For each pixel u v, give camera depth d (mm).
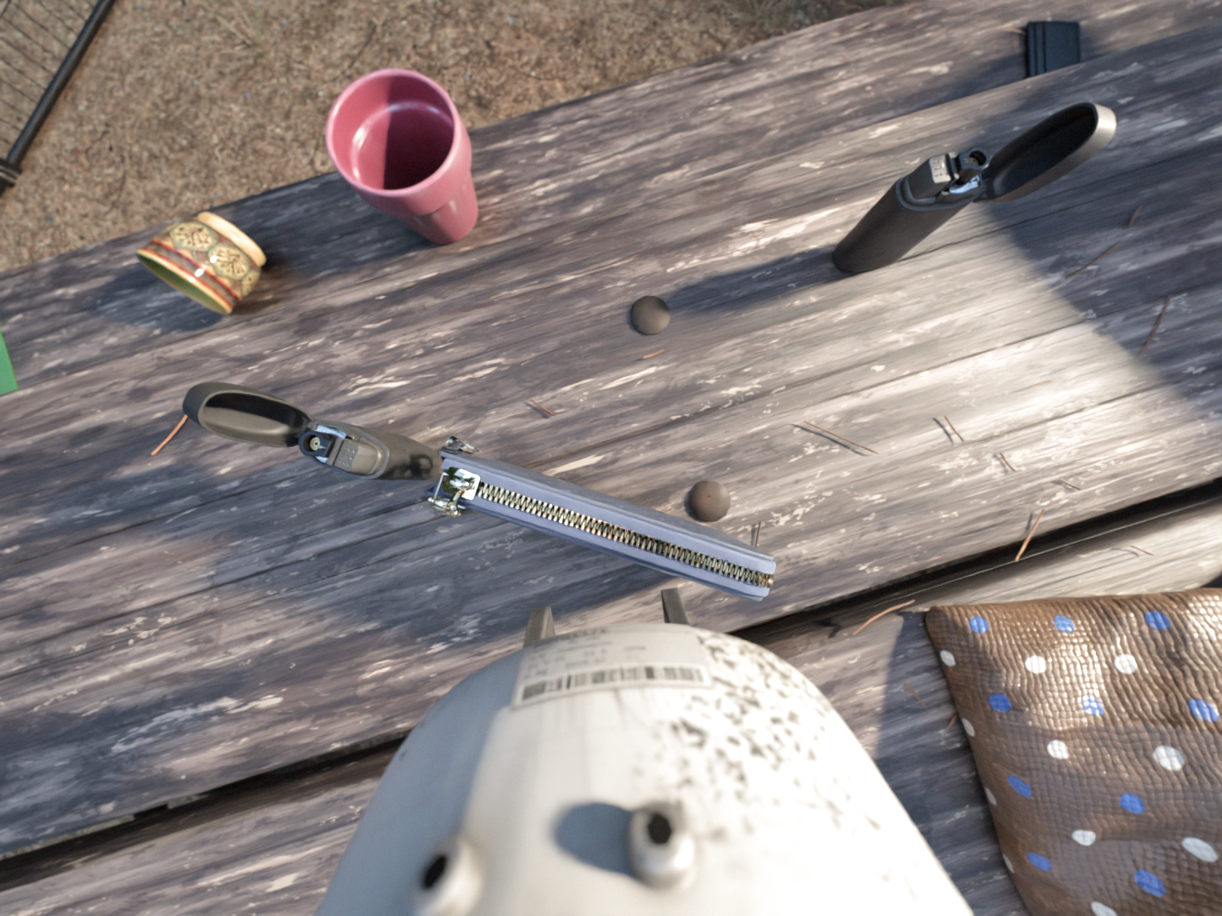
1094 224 204
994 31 543
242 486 201
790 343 202
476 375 203
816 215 206
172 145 1020
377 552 199
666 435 200
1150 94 207
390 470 157
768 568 129
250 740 193
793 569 196
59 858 205
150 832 202
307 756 193
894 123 208
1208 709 146
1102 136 134
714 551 127
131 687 196
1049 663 165
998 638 173
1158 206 204
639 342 203
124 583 199
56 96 1015
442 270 207
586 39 1024
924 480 197
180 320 532
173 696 195
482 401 202
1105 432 197
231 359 205
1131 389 198
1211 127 206
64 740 194
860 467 198
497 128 543
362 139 446
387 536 199
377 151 465
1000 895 186
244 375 204
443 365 203
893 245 180
